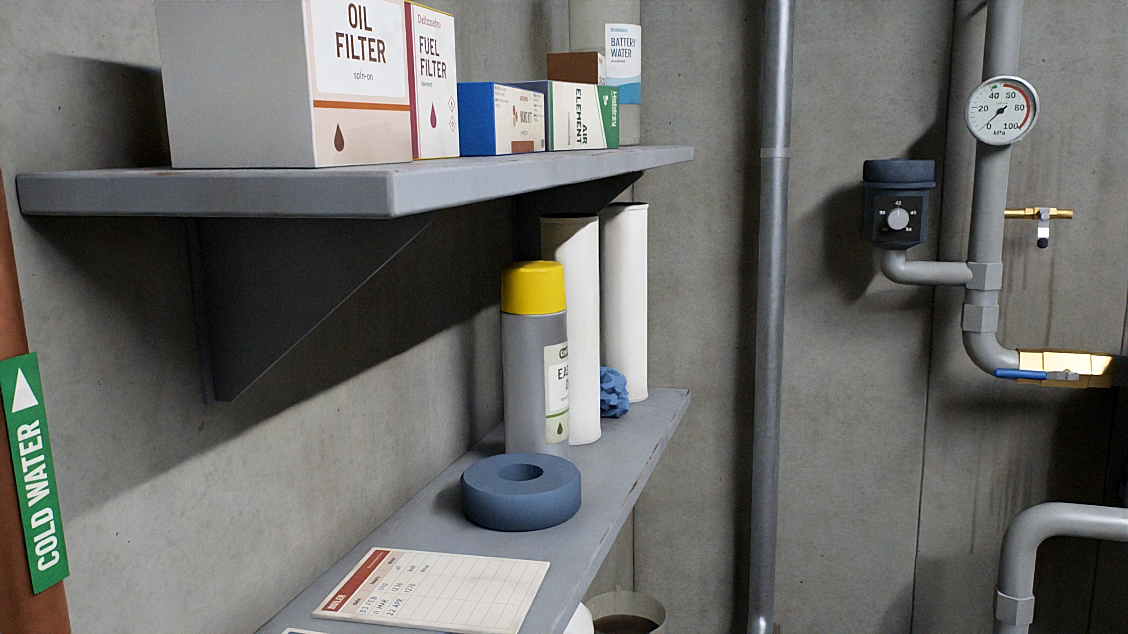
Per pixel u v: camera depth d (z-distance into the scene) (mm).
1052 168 1459
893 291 1573
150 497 509
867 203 1442
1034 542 1329
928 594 1667
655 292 1703
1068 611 1598
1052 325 1508
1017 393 1547
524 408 862
